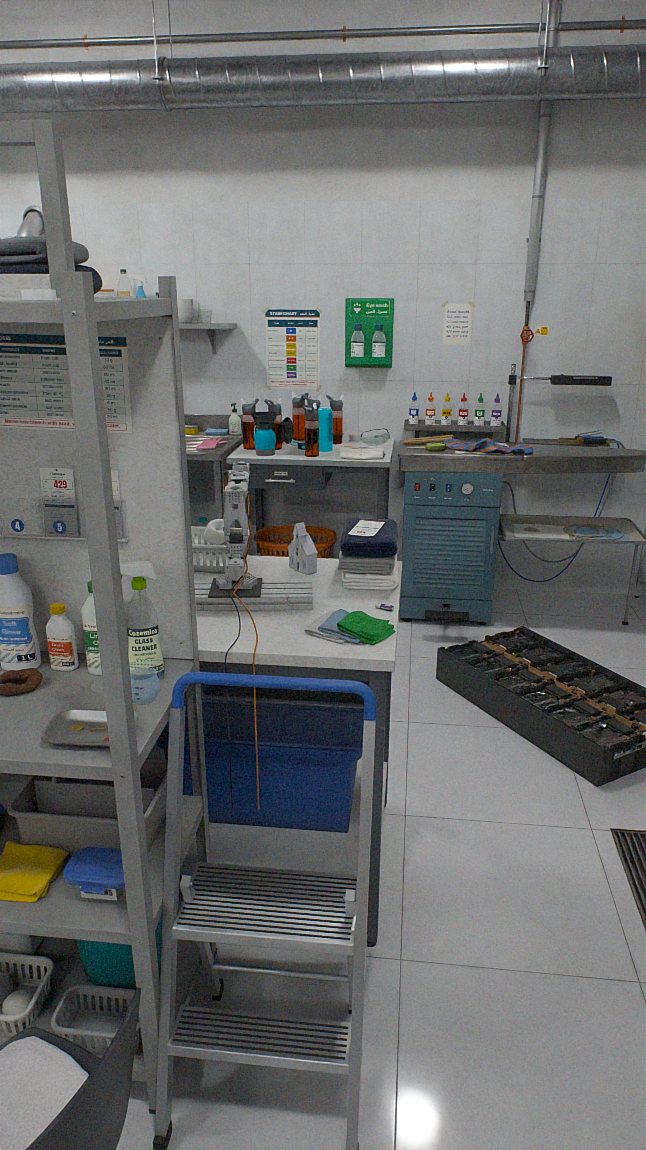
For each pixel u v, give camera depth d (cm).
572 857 246.4
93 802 179.4
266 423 391.4
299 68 346.8
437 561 402.8
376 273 413.3
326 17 376.6
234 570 205.5
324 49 381.3
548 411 427.7
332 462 388.0
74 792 179.1
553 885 234.8
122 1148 162.8
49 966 181.9
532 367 420.7
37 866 167.3
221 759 221.5
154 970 156.8
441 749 304.0
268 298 424.1
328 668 184.3
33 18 391.2
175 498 165.5
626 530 406.1
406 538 399.9
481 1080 176.9
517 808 269.6
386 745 260.1
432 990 199.6
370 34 374.6
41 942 198.7
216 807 229.4
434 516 394.2
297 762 218.8
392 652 183.1
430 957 209.5
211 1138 164.8
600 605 442.5
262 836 226.6
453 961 208.2
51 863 166.9
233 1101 172.3
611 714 302.1
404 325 420.8
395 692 346.8
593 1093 174.1
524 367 421.2
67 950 196.3
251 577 212.2
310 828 228.6
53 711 157.3
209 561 232.7
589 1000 196.9
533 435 433.1
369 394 435.7
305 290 420.4
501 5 366.9
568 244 398.0
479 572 402.4
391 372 430.1
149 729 151.0
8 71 361.5
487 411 431.5
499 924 220.4
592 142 381.9
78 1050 131.3
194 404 449.0
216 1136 165.2
